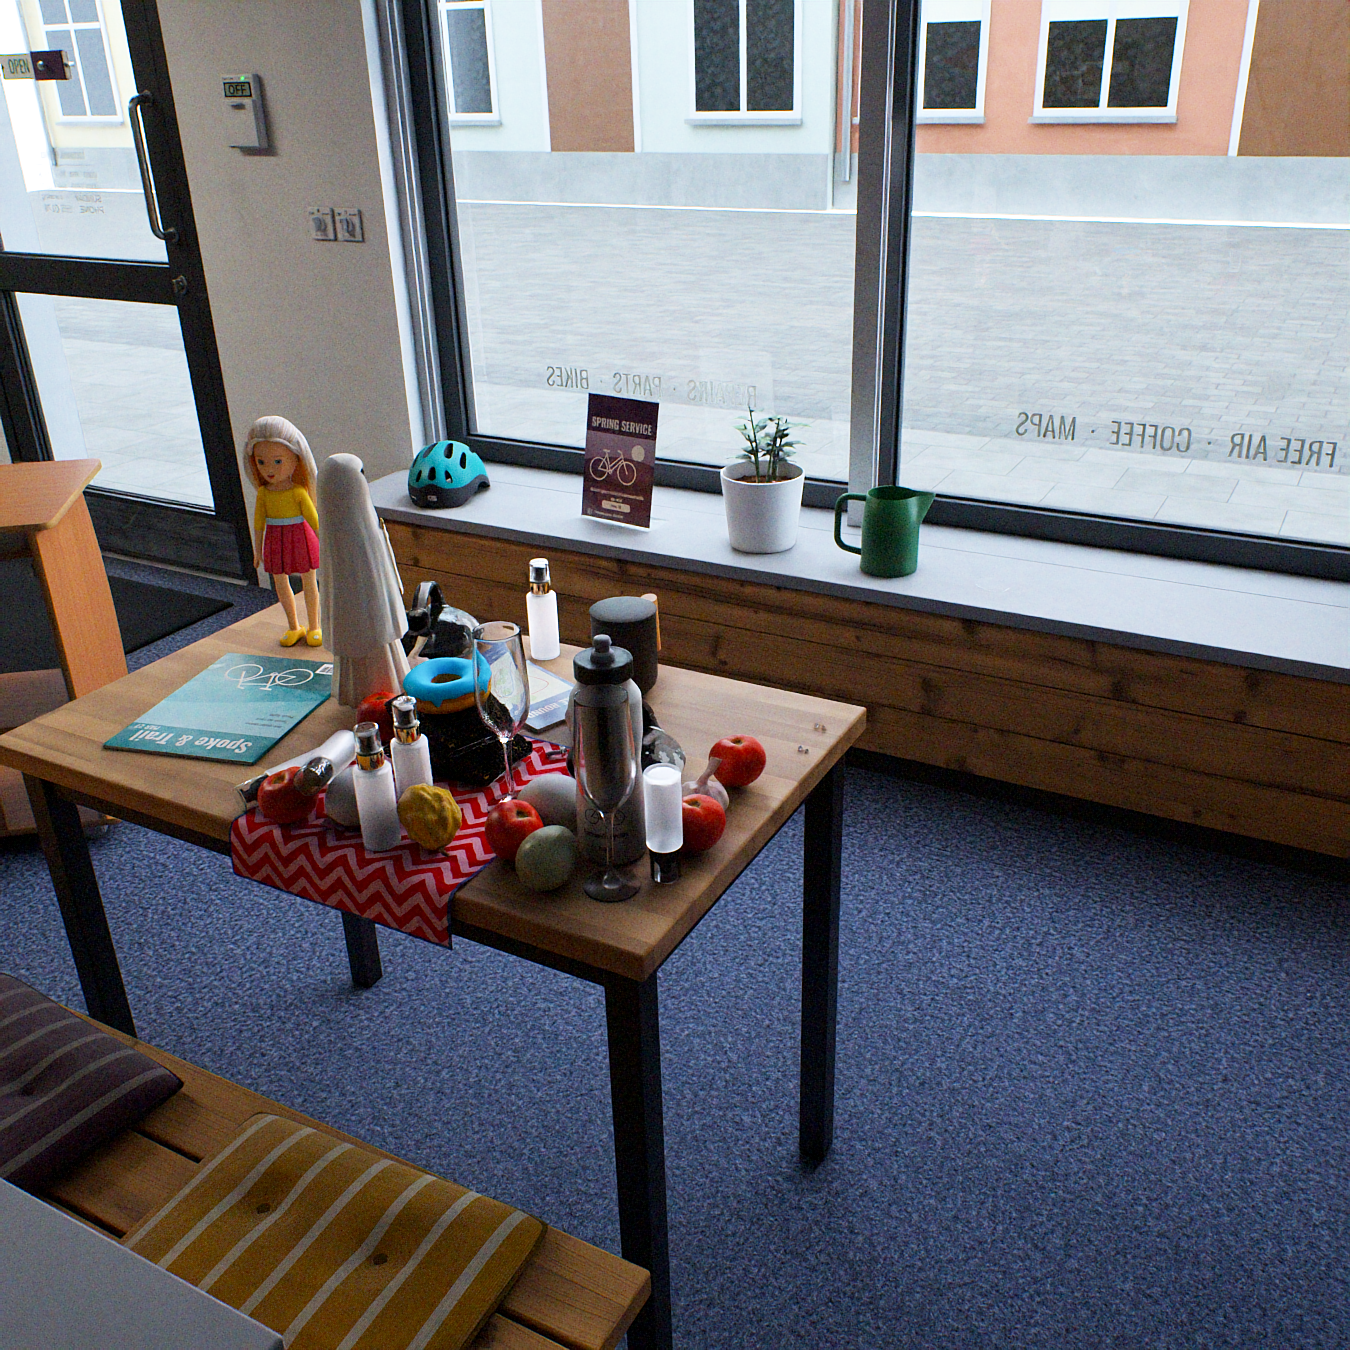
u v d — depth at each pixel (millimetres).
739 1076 2110
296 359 3697
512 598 3263
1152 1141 1961
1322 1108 2012
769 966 2361
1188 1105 2025
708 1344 1673
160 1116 1445
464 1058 2165
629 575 3057
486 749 1518
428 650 1796
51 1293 780
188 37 3439
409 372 3543
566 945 1260
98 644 2827
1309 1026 2179
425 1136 2010
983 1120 2009
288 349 3697
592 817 1328
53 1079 1436
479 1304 1178
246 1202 1277
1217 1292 1722
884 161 2742
